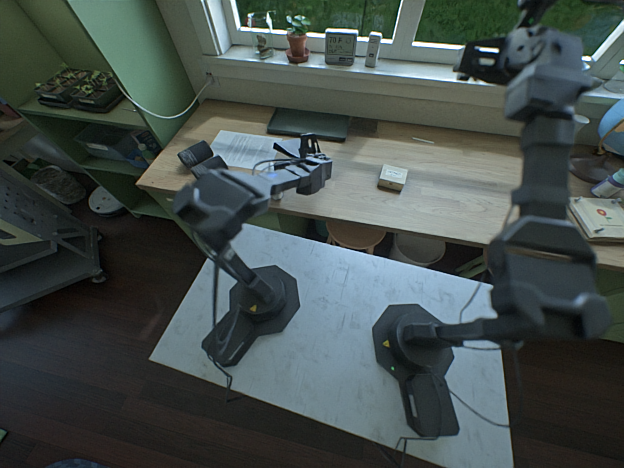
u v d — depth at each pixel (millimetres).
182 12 920
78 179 2004
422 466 1073
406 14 872
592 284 255
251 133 1058
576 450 1102
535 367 1278
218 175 340
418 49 953
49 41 1121
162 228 1746
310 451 1100
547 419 1161
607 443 1115
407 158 972
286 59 996
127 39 826
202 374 596
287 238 804
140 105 918
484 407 561
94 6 714
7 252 1242
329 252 776
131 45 843
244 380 589
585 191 879
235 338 590
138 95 903
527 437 1126
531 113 300
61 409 1183
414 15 870
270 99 1147
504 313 284
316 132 1055
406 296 700
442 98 974
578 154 959
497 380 589
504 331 289
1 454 1095
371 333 646
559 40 295
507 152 991
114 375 1259
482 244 768
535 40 313
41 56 1108
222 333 596
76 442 1117
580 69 292
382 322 653
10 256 1230
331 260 761
